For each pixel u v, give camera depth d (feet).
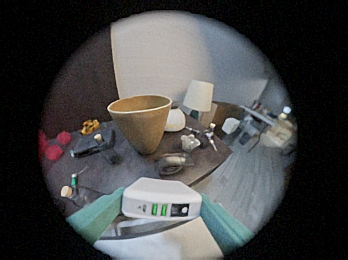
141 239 0.311
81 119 1.045
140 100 0.709
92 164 0.598
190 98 1.307
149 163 0.707
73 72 0.542
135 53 0.859
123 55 0.805
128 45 0.720
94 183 0.471
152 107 0.764
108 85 0.983
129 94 1.333
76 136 0.873
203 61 1.352
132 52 0.828
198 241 0.308
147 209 0.168
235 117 3.154
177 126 0.996
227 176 2.595
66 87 0.595
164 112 0.455
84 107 0.966
